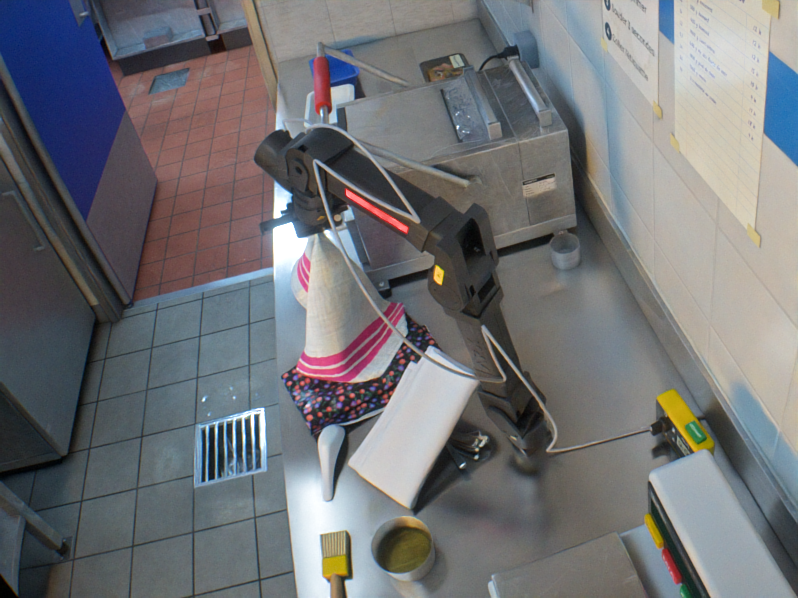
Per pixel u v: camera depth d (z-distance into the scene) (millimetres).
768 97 710
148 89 3805
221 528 1674
